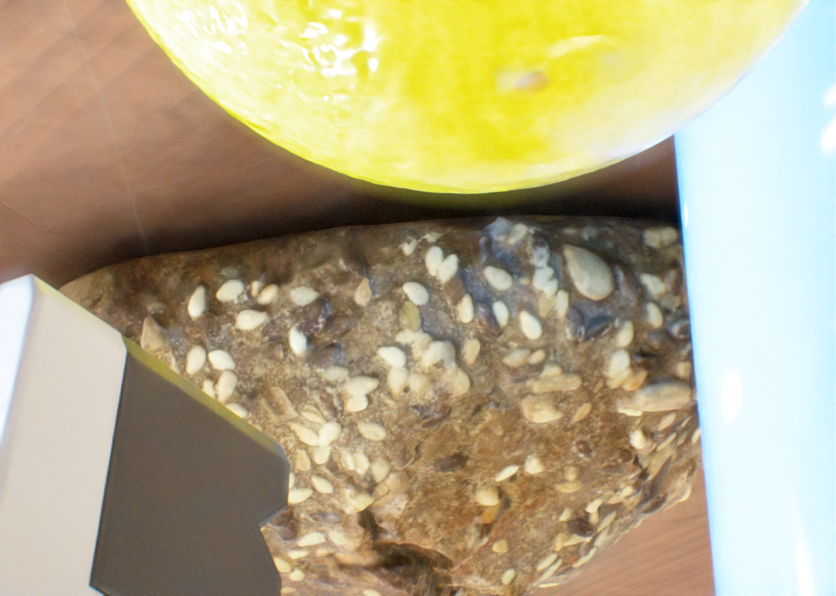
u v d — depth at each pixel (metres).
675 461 0.400
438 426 0.353
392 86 0.190
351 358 0.349
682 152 0.272
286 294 0.350
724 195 0.255
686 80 0.196
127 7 0.310
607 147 0.202
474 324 0.348
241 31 0.191
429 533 0.368
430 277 0.347
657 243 0.355
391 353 0.347
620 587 0.511
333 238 0.352
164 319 0.354
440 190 0.208
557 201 0.360
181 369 0.354
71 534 0.099
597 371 0.354
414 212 0.361
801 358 0.237
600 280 0.348
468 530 0.373
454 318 0.347
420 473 0.360
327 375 0.349
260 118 0.201
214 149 0.342
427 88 0.190
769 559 0.237
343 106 0.193
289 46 0.190
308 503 0.362
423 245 0.349
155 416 0.108
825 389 0.233
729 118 0.256
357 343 0.349
